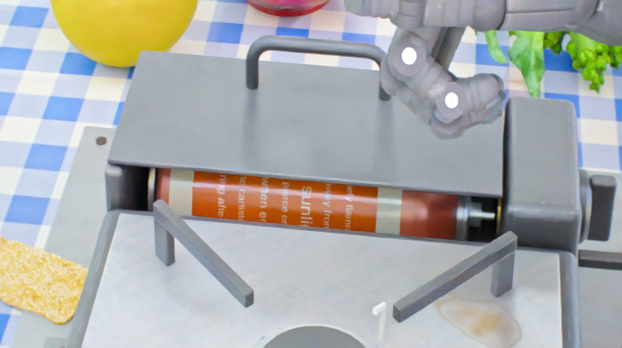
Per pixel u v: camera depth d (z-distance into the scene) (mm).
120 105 1098
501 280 825
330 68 948
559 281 842
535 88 1103
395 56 705
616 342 927
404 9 687
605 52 1107
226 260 848
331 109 917
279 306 823
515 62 1116
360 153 887
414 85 707
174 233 823
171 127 902
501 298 830
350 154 886
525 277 843
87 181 1029
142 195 942
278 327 811
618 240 995
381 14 689
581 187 916
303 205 900
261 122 907
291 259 850
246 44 1157
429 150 890
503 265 821
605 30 727
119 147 887
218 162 879
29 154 1056
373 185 869
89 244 983
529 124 917
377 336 807
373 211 897
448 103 705
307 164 879
